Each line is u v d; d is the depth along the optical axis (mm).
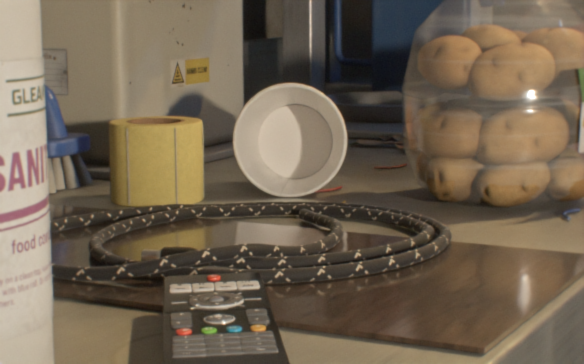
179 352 510
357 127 1370
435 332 593
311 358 566
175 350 513
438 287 679
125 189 951
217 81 1226
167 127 939
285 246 732
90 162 1119
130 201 950
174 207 893
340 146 998
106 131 1099
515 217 897
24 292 459
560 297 671
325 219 845
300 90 995
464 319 615
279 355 505
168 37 1143
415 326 603
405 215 871
